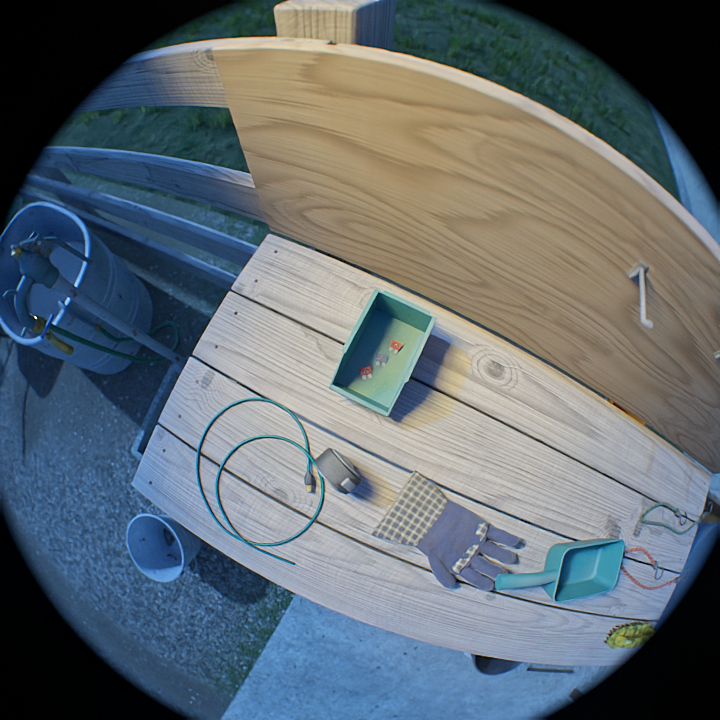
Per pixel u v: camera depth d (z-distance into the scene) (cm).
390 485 54.1
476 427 56.5
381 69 22.8
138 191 167.9
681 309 28.0
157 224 94.9
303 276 61.9
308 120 32.7
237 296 60.9
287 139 37.2
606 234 27.7
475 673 111.7
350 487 47.7
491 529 50.5
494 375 58.6
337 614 120.2
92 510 124.3
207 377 57.3
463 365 58.8
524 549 51.5
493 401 57.5
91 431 133.8
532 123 21.6
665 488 53.6
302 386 57.4
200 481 53.2
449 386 58.0
